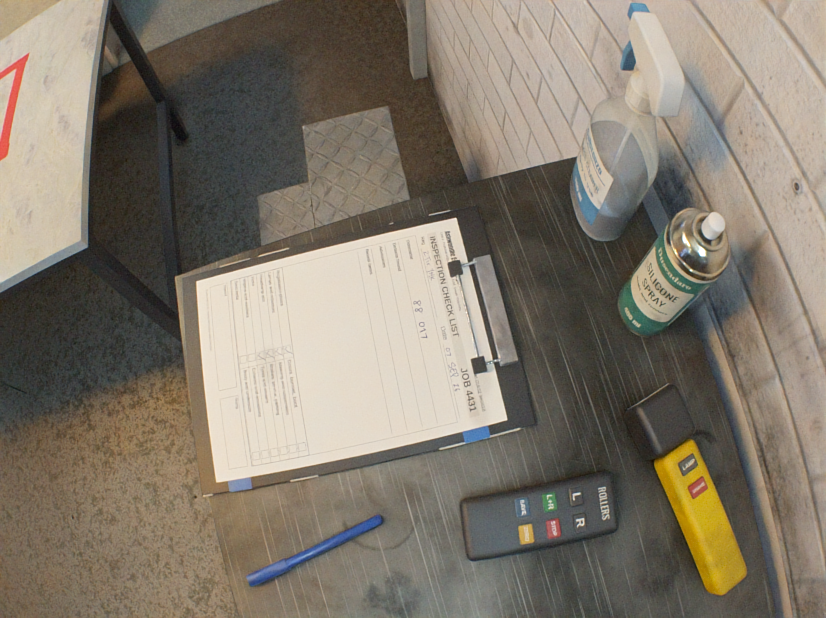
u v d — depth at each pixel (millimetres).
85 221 841
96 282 1591
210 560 1321
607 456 514
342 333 556
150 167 1722
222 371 547
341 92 1778
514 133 1089
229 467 516
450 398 533
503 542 472
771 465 485
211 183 1684
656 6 474
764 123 382
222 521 504
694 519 453
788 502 457
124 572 1304
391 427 526
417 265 577
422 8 1489
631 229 589
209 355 553
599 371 541
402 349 549
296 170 1683
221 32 1923
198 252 1606
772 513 490
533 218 596
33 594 1263
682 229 409
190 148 1736
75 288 1589
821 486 397
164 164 1459
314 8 1934
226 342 557
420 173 1662
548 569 482
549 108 866
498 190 608
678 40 462
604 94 664
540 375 542
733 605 454
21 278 816
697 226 407
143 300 1085
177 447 1421
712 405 524
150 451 1417
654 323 513
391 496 510
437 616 472
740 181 445
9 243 818
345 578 486
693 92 473
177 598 1285
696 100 473
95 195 1702
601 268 575
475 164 1499
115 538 1335
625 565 478
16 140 903
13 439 1427
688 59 459
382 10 1911
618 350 547
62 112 913
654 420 478
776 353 451
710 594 460
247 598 479
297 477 514
